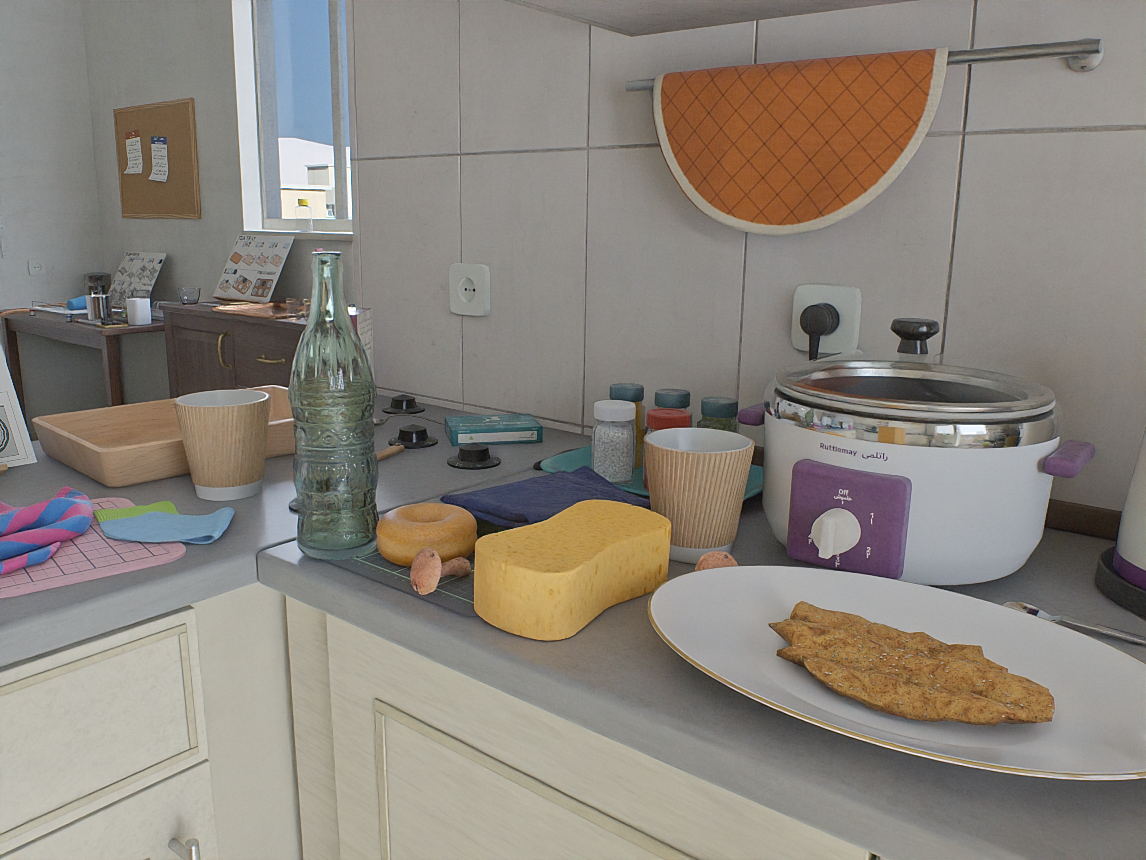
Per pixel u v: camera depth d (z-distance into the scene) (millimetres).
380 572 808
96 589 767
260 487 1047
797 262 1107
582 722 628
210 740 874
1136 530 757
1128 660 599
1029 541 776
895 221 1025
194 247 4293
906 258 1024
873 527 743
